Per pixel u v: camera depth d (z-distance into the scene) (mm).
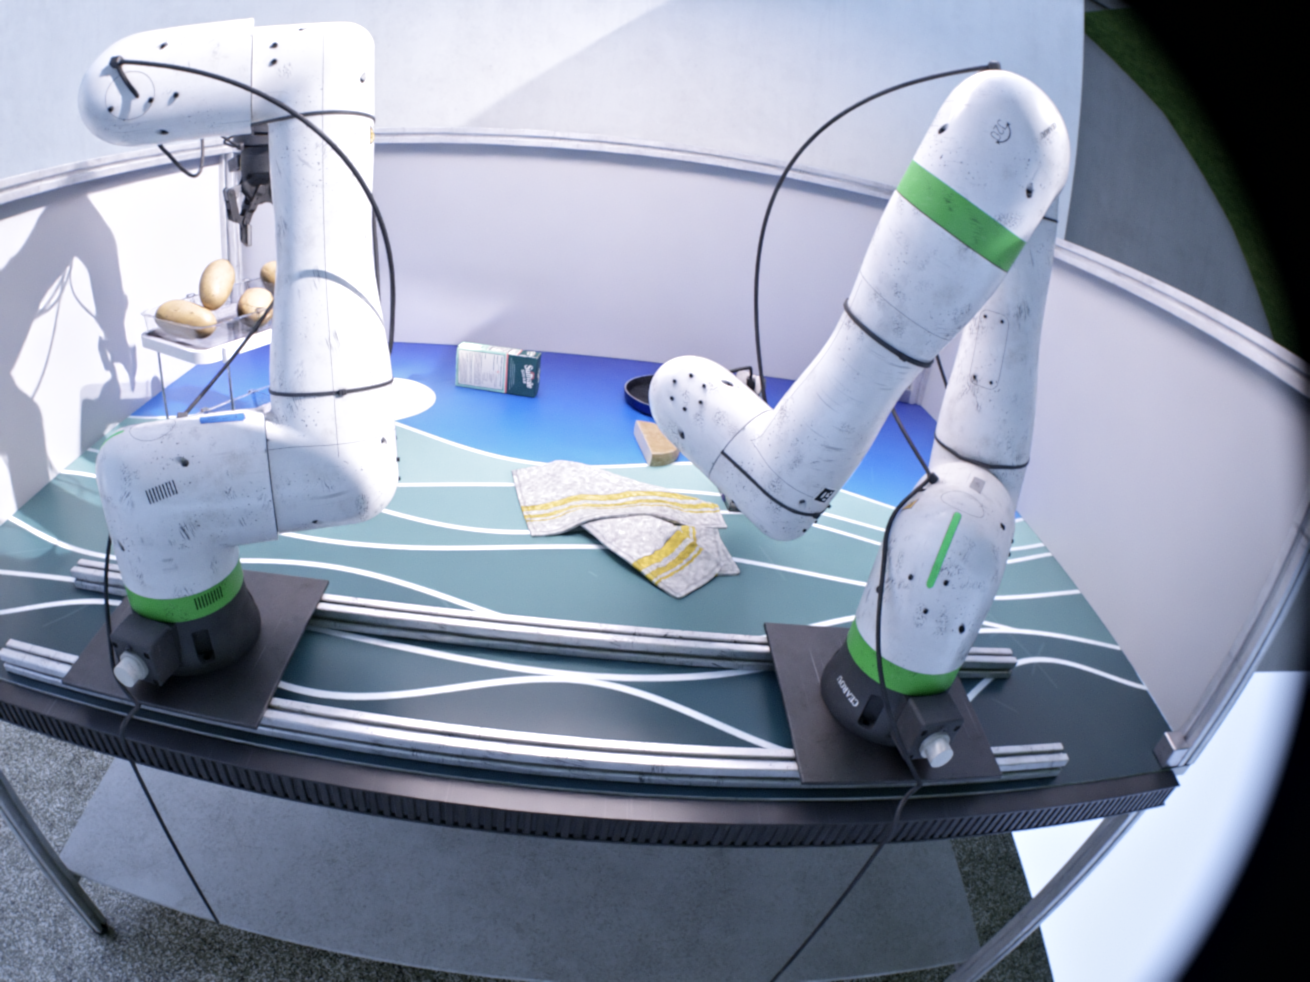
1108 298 879
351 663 798
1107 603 884
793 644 801
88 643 781
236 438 642
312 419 650
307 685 762
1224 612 595
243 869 1171
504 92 1542
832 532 1096
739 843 647
